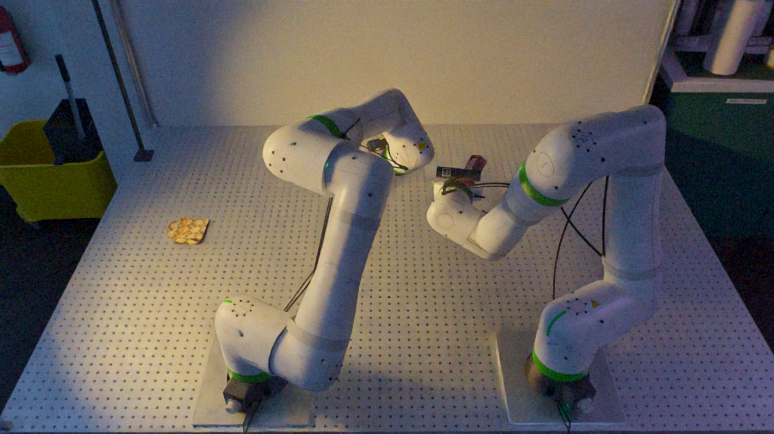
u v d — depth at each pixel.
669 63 2.401
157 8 2.093
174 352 1.600
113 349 1.609
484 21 2.120
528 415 1.441
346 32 2.148
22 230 3.069
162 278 1.801
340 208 1.240
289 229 1.950
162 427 1.448
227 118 2.380
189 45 2.182
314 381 1.287
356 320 1.673
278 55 2.206
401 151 1.649
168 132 2.373
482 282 1.772
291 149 1.271
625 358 1.571
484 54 2.201
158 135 2.358
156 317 1.688
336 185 1.249
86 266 1.837
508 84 2.279
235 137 2.342
